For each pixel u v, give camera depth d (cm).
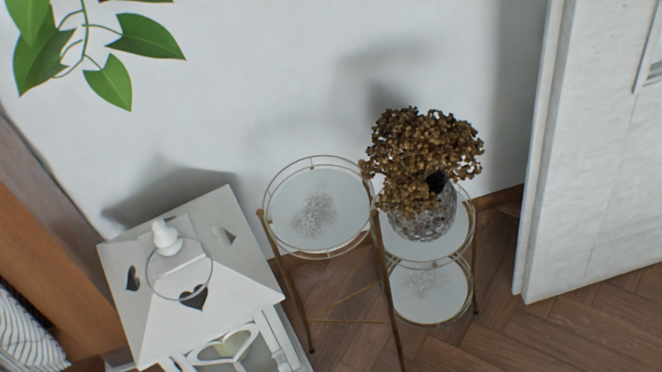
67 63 110.7
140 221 145.4
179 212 131.2
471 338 156.4
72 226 129.5
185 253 120.3
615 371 149.0
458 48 130.2
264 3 111.4
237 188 145.1
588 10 90.9
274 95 127.4
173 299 115.9
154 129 126.4
